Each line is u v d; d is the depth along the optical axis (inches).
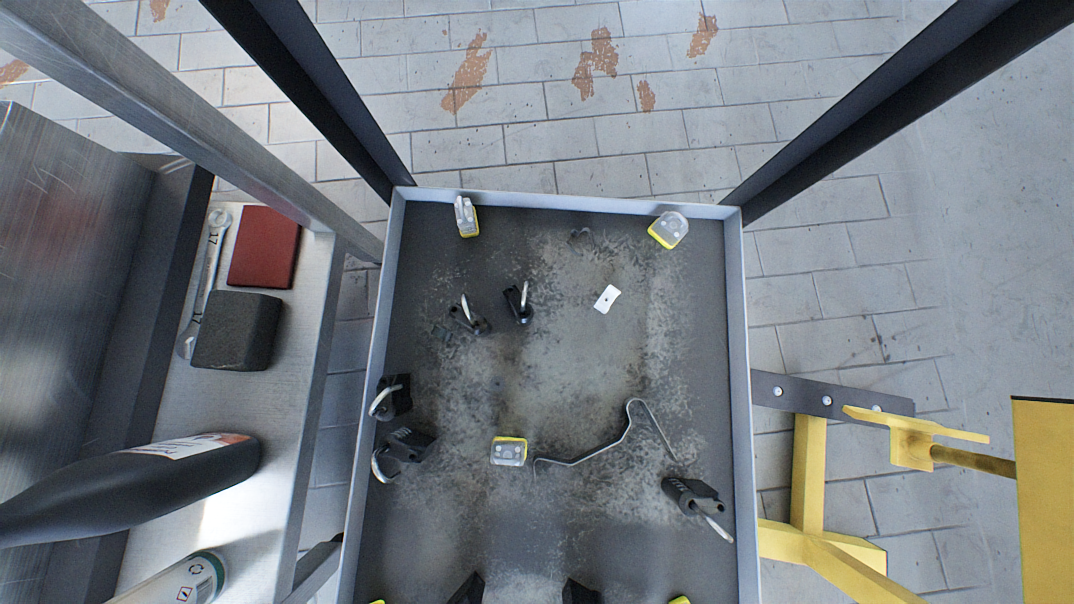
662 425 17.20
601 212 19.14
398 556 15.95
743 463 16.31
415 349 17.62
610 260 18.66
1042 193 28.63
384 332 17.46
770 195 15.68
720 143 28.88
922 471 24.57
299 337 18.00
